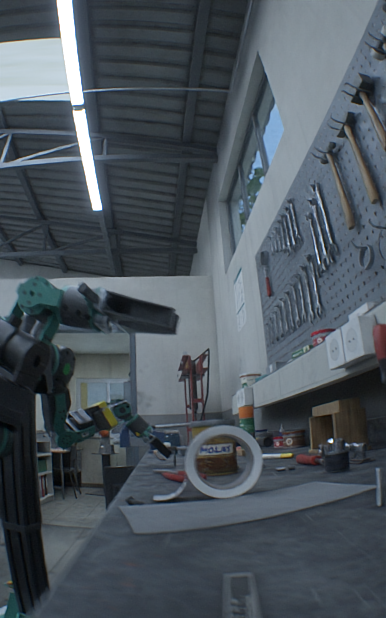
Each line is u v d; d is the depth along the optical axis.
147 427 1.074
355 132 1.023
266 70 1.886
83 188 4.723
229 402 3.228
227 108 3.034
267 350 2.063
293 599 0.133
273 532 0.269
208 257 4.373
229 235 3.539
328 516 0.291
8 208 5.343
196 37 2.437
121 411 1.071
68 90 3.171
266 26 1.776
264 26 1.811
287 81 1.592
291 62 1.505
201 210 4.912
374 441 0.958
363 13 0.837
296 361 1.202
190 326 3.884
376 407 0.991
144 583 0.169
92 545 0.242
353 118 1.023
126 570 0.191
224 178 3.323
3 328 0.472
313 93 1.329
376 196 0.923
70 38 1.989
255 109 2.488
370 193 0.938
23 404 0.469
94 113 3.347
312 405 1.473
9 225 5.875
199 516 0.350
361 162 0.973
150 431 1.072
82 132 2.904
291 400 1.723
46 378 0.744
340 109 1.097
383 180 0.911
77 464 5.570
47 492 4.227
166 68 2.865
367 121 0.946
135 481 0.678
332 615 0.106
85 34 2.440
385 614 0.092
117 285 3.968
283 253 1.784
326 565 0.172
